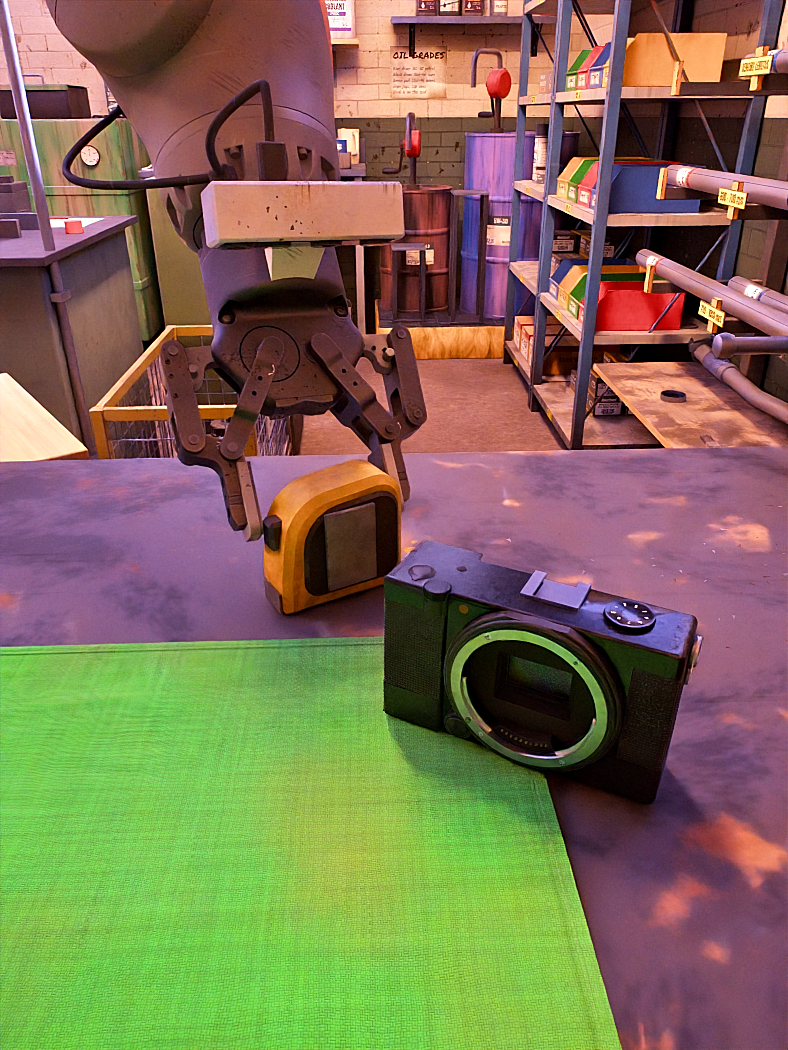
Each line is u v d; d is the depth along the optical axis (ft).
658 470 1.861
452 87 13.663
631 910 0.832
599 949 0.793
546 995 0.738
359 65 13.449
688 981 0.764
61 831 0.910
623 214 7.805
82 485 1.796
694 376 7.841
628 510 1.673
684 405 7.060
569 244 11.664
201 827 0.914
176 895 0.834
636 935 0.807
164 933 0.796
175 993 0.741
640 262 7.693
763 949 0.793
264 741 1.039
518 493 1.750
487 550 1.522
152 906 0.823
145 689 1.135
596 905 0.838
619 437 9.061
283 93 1.329
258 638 1.268
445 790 0.963
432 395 11.686
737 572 1.445
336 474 1.318
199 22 1.265
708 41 7.209
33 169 5.546
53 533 1.590
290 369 1.359
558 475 1.837
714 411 6.915
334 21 12.472
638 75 7.325
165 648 1.222
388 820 0.922
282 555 1.277
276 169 1.156
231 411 6.076
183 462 1.329
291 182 1.142
